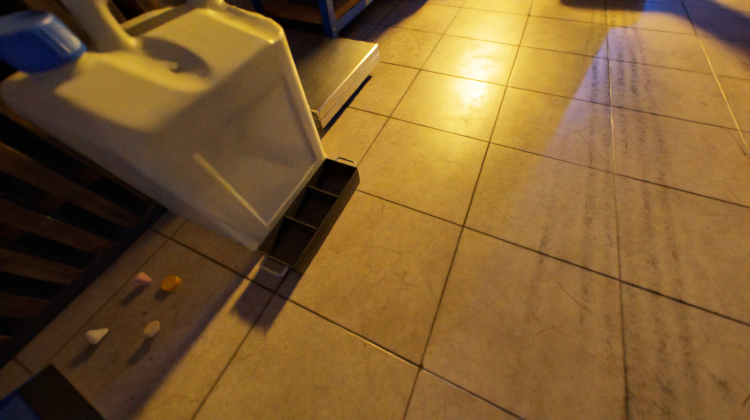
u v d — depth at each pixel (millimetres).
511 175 563
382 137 650
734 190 516
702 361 363
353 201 544
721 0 992
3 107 315
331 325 411
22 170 346
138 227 510
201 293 449
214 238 509
